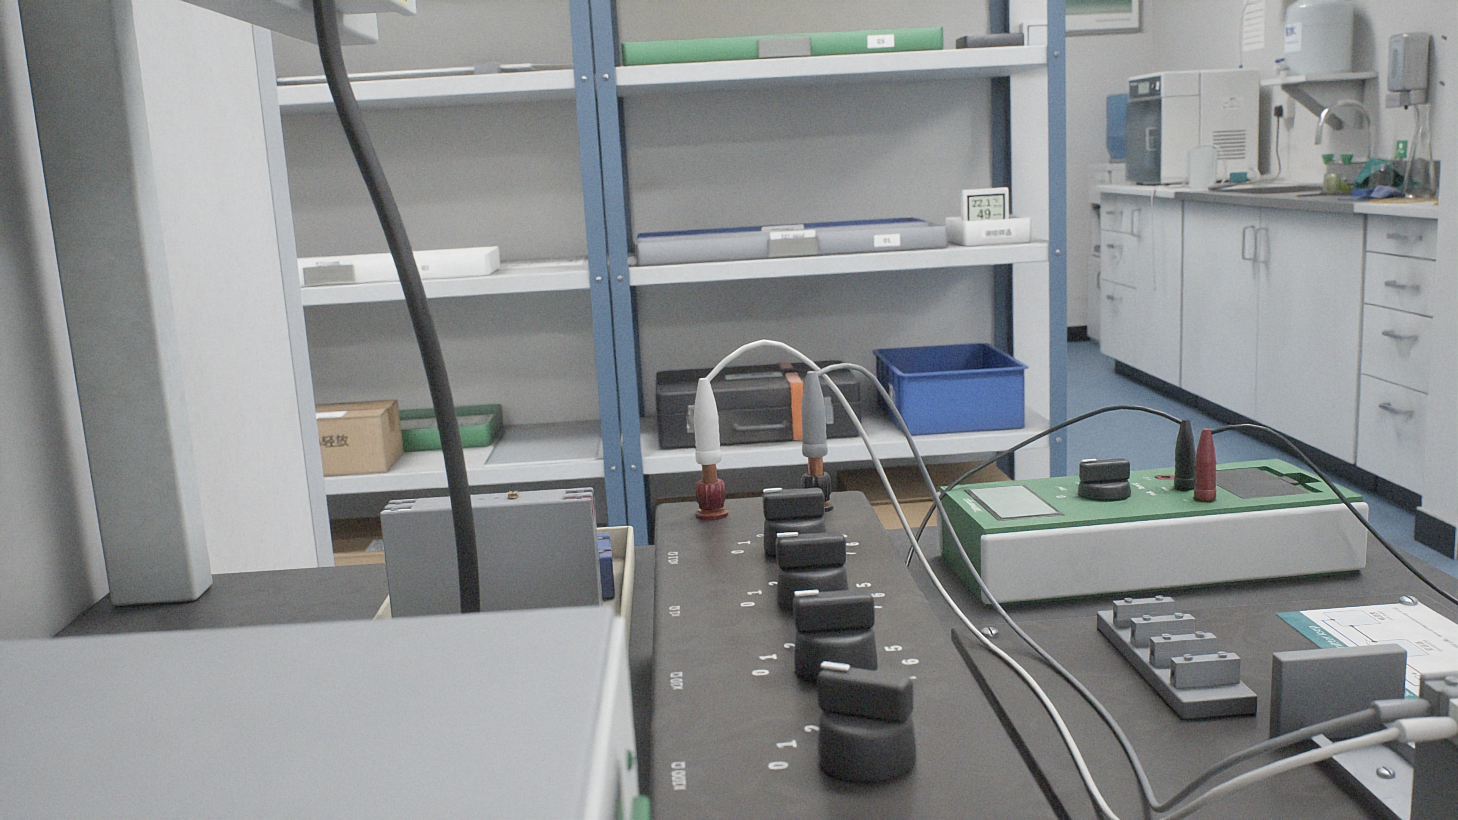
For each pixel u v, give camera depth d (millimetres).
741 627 436
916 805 311
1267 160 5358
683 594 472
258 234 1089
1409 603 585
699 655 413
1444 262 3109
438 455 2663
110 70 664
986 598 645
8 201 673
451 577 603
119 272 685
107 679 222
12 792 181
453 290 2455
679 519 570
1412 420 3401
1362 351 3631
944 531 722
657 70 2392
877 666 393
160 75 893
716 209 2884
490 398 2945
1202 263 4700
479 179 2845
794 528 503
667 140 2848
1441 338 3142
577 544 603
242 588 745
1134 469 4162
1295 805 419
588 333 2926
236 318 1021
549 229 2874
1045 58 2423
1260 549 655
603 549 691
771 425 2554
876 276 2933
